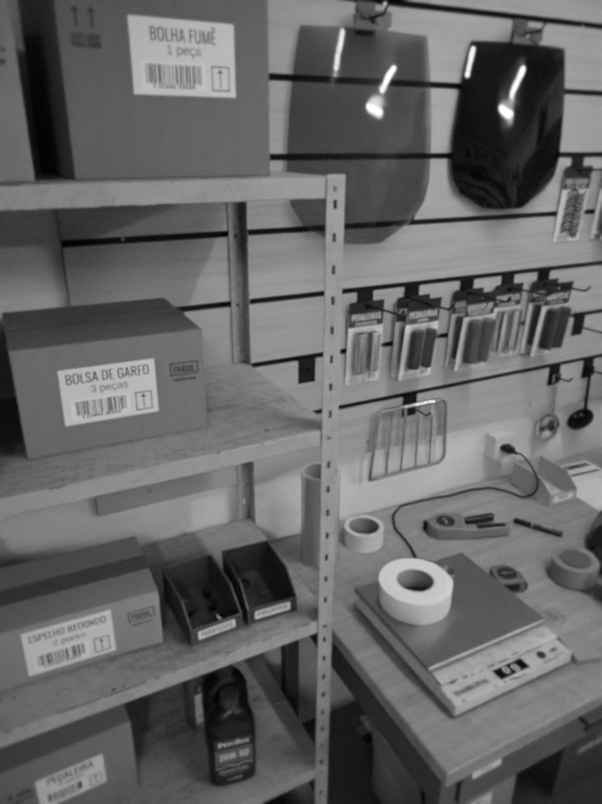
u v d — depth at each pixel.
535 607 1.460
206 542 1.526
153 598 1.177
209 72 0.907
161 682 1.146
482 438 1.971
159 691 1.637
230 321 1.425
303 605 1.319
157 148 0.908
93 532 1.476
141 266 1.294
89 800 1.334
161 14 0.853
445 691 1.190
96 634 1.151
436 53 1.431
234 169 0.973
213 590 1.356
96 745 1.294
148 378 1.050
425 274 1.627
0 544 1.384
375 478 1.761
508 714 1.186
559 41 1.570
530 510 1.847
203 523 1.606
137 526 1.523
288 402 1.239
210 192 0.887
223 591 1.312
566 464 2.112
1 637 1.074
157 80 0.878
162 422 1.089
